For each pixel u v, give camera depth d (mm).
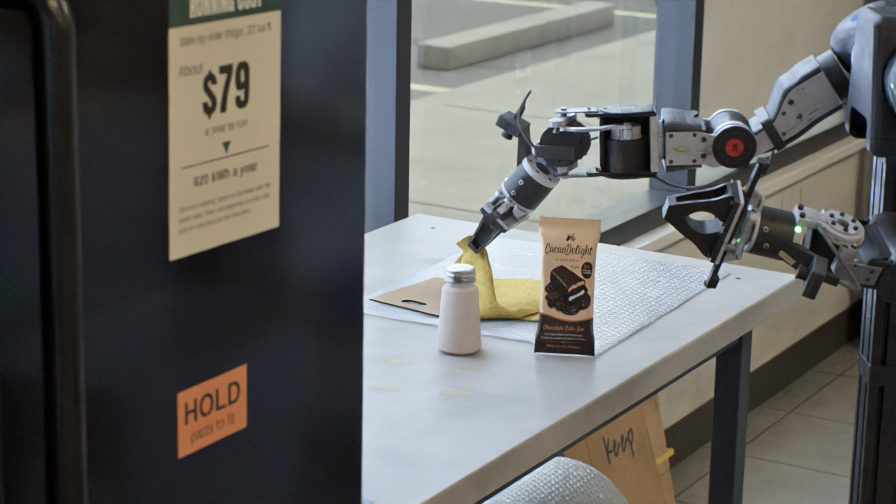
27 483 1392
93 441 1446
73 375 1318
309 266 1649
